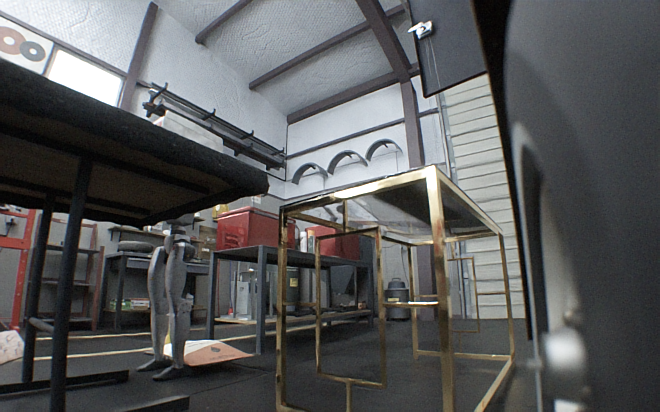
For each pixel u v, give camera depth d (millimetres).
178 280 1493
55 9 3135
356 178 5748
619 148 61
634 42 52
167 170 1046
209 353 1585
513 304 3802
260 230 2496
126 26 3987
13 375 1140
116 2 3851
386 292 4361
